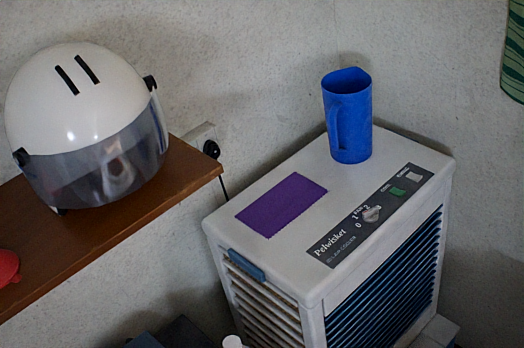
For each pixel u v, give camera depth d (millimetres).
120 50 985
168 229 1248
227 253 1191
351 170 1255
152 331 1341
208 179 849
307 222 1141
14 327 1032
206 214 1320
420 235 1260
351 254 1052
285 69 1320
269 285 1102
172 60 1078
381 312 1306
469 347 1677
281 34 1265
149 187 837
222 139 1262
